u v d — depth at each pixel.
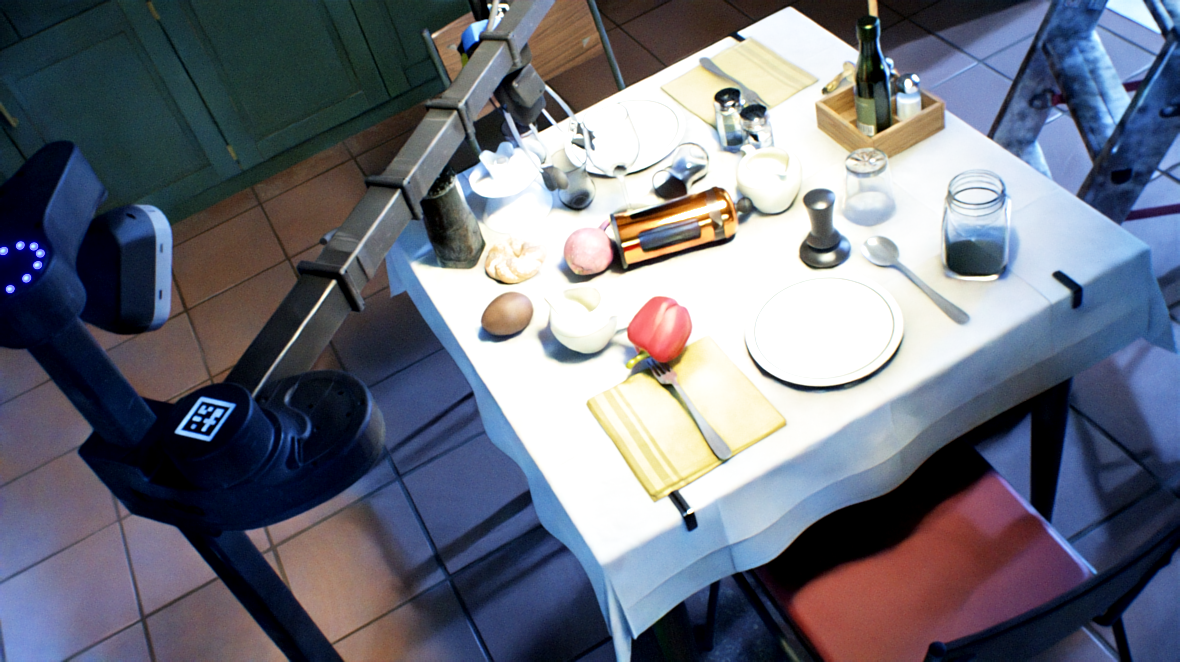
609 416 1.518
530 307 1.644
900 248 1.600
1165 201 2.546
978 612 1.525
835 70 1.908
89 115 3.066
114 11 2.939
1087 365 1.574
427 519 2.440
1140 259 1.502
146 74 3.070
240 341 2.980
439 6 3.324
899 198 1.667
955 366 1.458
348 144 3.478
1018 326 1.469
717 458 1.430
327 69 3.286
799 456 1.422
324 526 2.496
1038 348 1.512
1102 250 1.511
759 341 1.528
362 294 2.990
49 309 0.901
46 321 0.903
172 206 3.374
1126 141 1.870
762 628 2.088
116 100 3.075
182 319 3.100
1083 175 2.658
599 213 1.806
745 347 1.546
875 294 1.533
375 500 2.511
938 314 1.504
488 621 2.236
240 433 0.970
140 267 1.075
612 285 1.688
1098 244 1.519
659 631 1.630
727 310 1.599
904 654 1.510
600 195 1.835
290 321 1.149
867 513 1.666
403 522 2.452
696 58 2.027
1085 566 1.536
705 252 1.688
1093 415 2.222
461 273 1.788
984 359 1.477
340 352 2.860
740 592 2.148
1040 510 1.942
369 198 1.260
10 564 2.642
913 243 1.601
